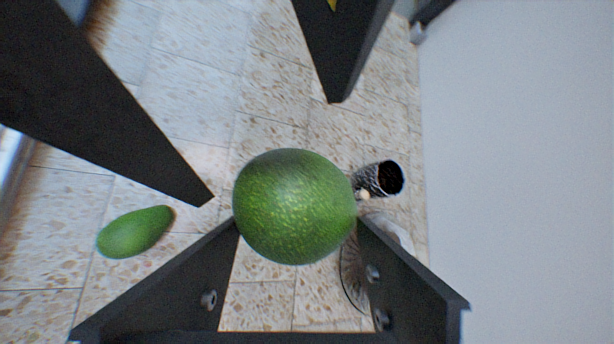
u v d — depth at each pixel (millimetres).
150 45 367
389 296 71
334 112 501
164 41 377
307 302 396
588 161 333
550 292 346
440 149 558
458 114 530
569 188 346
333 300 418
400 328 63
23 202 273
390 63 614
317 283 411
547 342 341
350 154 498
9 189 262
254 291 364
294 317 382
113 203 309
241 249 367
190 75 385
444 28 605
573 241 333
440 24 620
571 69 365
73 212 291
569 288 330
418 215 551
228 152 387
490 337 406
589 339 306
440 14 620
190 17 403
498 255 414
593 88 340
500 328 395
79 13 303
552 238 354
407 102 614
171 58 377
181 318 59
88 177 303
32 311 260
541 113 391
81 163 303
